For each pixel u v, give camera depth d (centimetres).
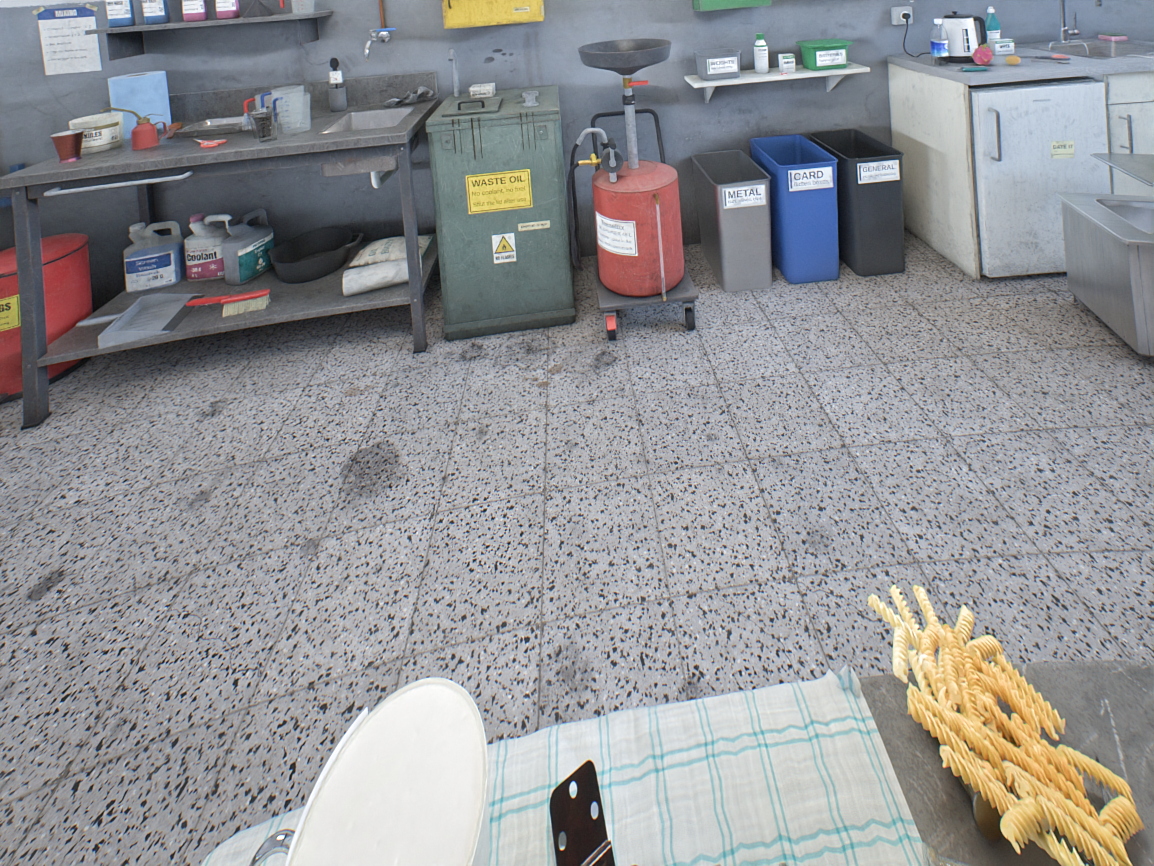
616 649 132.3
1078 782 48.4
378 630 140.5
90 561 167.9
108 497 185.6
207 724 131.4
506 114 234.3
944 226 272.5
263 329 257.8
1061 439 178.0
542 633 136.1
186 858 116.8
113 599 157.5
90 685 142.1
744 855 46.9
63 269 243.0
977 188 252.3
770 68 299.1
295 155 223.9
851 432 180.7
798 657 129.7
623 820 48.4
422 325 231.3
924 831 48.0
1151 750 52.5
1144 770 51.5
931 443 176.5
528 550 152.8
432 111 270.8
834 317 234.8
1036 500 160.6
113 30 249.9
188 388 226.4
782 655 130.0
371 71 282.0
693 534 153.4
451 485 172.4
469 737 45.9
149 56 272.3
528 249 237.9
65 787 128.6
